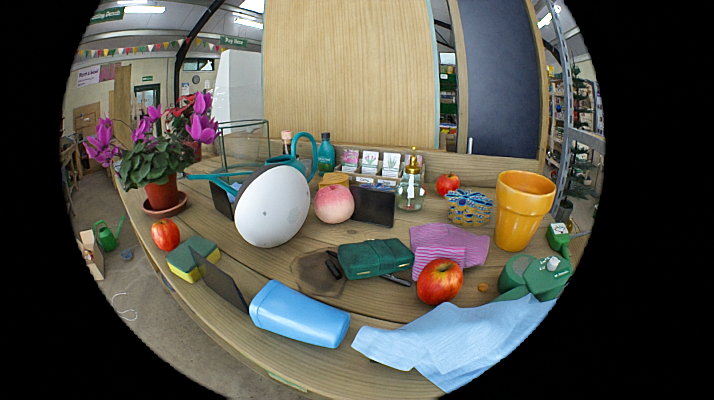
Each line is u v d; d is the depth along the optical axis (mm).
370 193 443
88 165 2668
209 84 6934
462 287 232
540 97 638
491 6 667
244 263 322
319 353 158
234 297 207
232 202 550
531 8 509
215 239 381
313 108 1092
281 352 155
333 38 970
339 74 995
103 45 2501
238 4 4901
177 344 464
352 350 162
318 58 1026
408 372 114
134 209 429
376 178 653
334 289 273
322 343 155
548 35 3298
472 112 853
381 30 861
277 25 1098
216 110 1621
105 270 646
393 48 857
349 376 122
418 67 827
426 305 218
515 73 700
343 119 1030
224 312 204
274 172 352
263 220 324
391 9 815
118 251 970
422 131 873
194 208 503
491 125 816
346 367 136
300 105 1123
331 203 439
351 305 240
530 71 651
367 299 249
